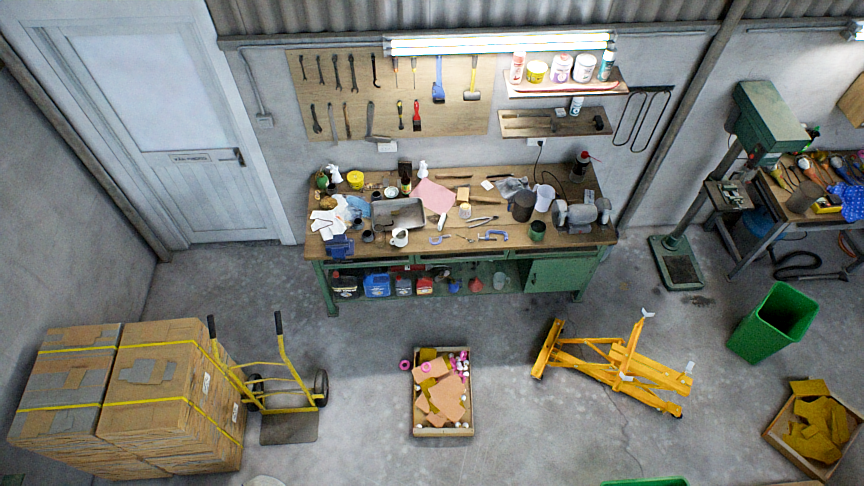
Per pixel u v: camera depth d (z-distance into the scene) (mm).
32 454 2700
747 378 3607
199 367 2697
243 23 2600
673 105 3258
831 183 3540
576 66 2825
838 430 3305
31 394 2493
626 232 4332
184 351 2628
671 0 2677
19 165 2713
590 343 3480
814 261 4181
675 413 3364
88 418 2430
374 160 3480
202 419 2684
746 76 3106
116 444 2529
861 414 3389
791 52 2982
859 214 3377
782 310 3609
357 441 3338
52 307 2906
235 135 3283
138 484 3178
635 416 3448
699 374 3621
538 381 3580
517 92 2823
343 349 3703
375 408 3462
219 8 2536
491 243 3221
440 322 3834
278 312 2589
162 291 3963
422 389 3474
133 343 2650
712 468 3264
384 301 3931
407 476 3219
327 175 3537
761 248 3693
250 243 4230
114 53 2767
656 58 2951
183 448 2712
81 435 2393
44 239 2870
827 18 2788
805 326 3305
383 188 3474
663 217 4278
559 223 3170
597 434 3378
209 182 3647
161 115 3133
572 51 2872
